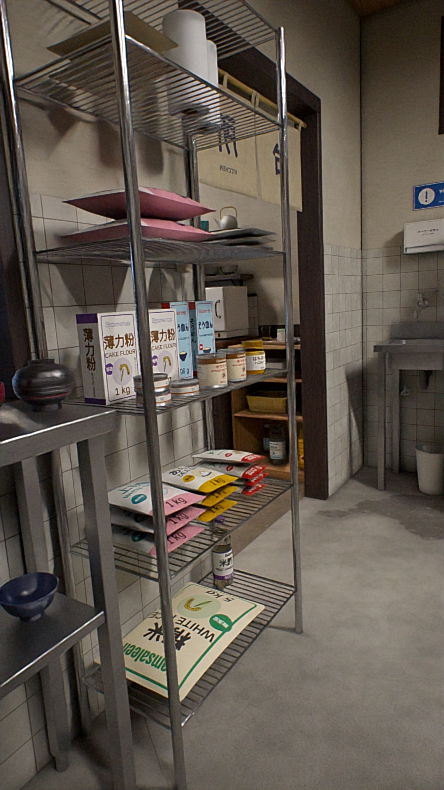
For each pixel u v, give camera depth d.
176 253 1.288
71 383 0.972
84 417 0.893
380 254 2.963
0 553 1.099
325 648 1.580
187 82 1.085
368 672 1.470
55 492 1.186
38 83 1.125
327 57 2.457
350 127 2.767
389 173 2.862
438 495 2.709
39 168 1.138
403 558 2.087
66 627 0.950
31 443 0.801
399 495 2.738
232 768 1.193
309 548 2.215
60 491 1.188
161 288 1.503
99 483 0.964
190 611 1.409
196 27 1.184
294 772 1.174
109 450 1.357
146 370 0.964
